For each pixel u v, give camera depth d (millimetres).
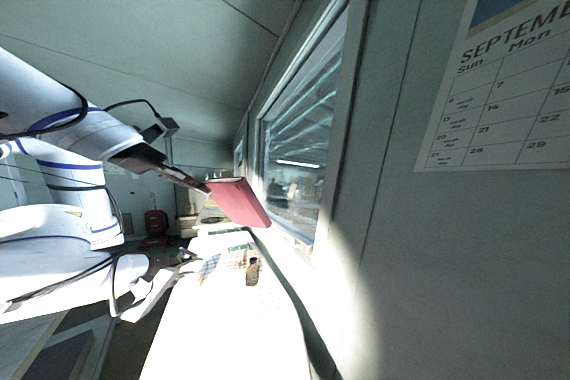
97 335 761
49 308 170
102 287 205
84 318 945
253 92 956
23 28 604
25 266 158
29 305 155
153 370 274
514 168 133
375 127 250
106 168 1804
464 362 163
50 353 623
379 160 245
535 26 124
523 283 131
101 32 603
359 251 282
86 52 708
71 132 174
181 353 303
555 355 119
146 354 773
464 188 161
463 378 164
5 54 145
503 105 138
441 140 176
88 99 1169
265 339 339
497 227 143
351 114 295
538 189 124
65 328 879
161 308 1045
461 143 162
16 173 1478
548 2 119
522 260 131
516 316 134
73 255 198
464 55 159
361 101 274
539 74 123
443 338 178
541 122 122
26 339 369
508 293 138
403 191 214
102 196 582
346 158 307
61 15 545
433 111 183
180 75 833
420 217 197
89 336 704
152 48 666
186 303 423
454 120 167
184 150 2165
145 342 828
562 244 116
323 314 382
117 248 1845
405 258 213
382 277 243
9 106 145
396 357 226
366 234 269
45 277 164
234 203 350
